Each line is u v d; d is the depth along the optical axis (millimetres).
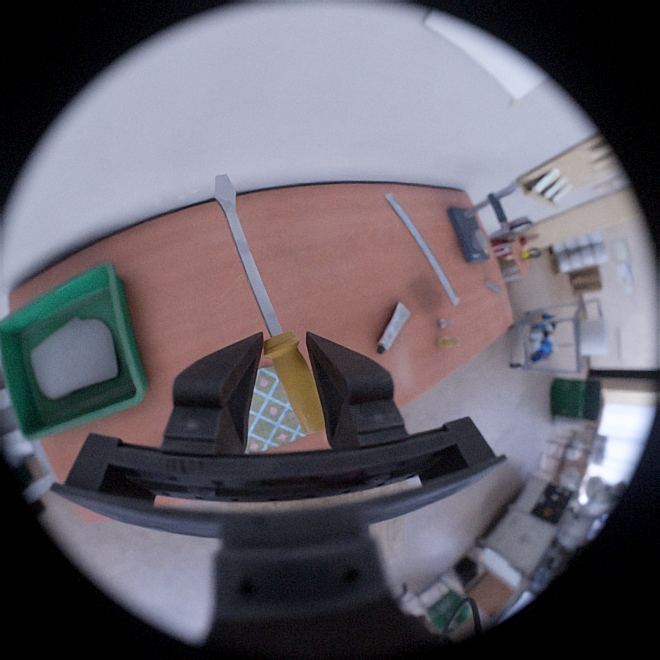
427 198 476
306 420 125
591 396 1742
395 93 189
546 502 1510
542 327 1618
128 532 718
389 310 401
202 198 304
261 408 312
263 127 211
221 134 196
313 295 355
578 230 1071
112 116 97
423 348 421
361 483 71
